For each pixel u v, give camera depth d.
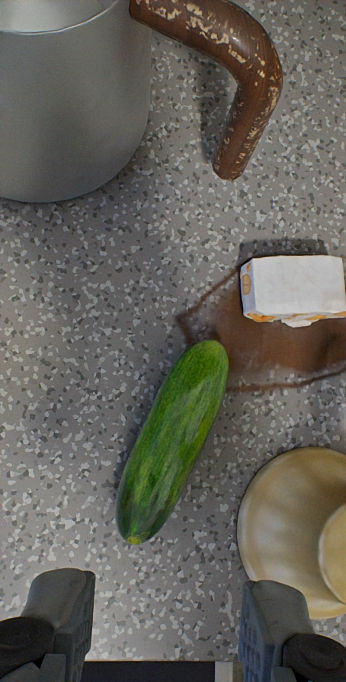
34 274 0.272
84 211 0.280
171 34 0.194
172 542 0.269
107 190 0.284
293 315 0.277
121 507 0.244
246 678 0.115
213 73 0.303
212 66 0.304
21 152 0.232
